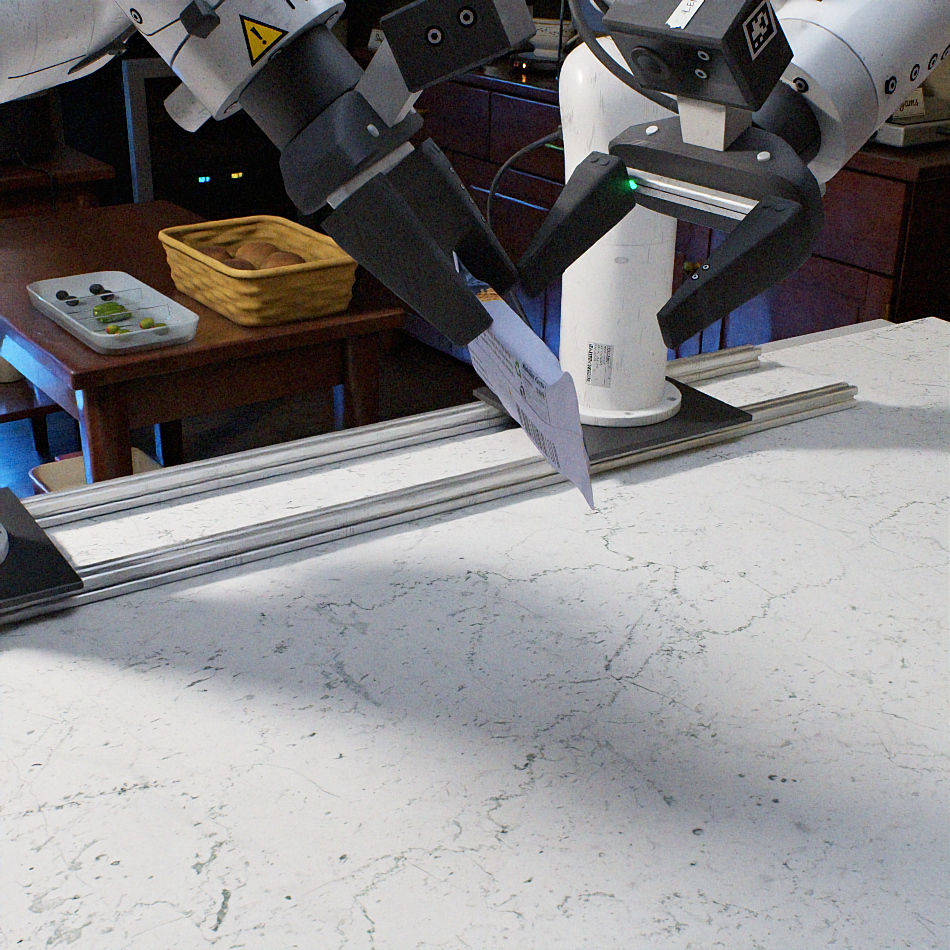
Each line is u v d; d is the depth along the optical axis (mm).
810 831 731
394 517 1058
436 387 3957
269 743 797
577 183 648
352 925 661
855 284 2598
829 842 723
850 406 1306
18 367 2066
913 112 2596
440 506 1078
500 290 652
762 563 1013
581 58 1096
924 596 970
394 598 956
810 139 638
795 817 742
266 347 1890
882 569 1007
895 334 1519
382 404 3826
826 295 2671
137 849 709
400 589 968
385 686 854
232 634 908
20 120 2756
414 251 569
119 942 648
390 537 1042
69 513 1054
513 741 802
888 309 2543
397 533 1049
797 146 633
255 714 823
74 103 4234
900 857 713
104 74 3984
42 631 908
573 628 922
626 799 754
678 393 1233
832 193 2594
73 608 936
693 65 583
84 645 893
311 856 707
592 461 1154
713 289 580
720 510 1095
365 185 556
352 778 767
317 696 842
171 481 1091
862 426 1266
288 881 689
